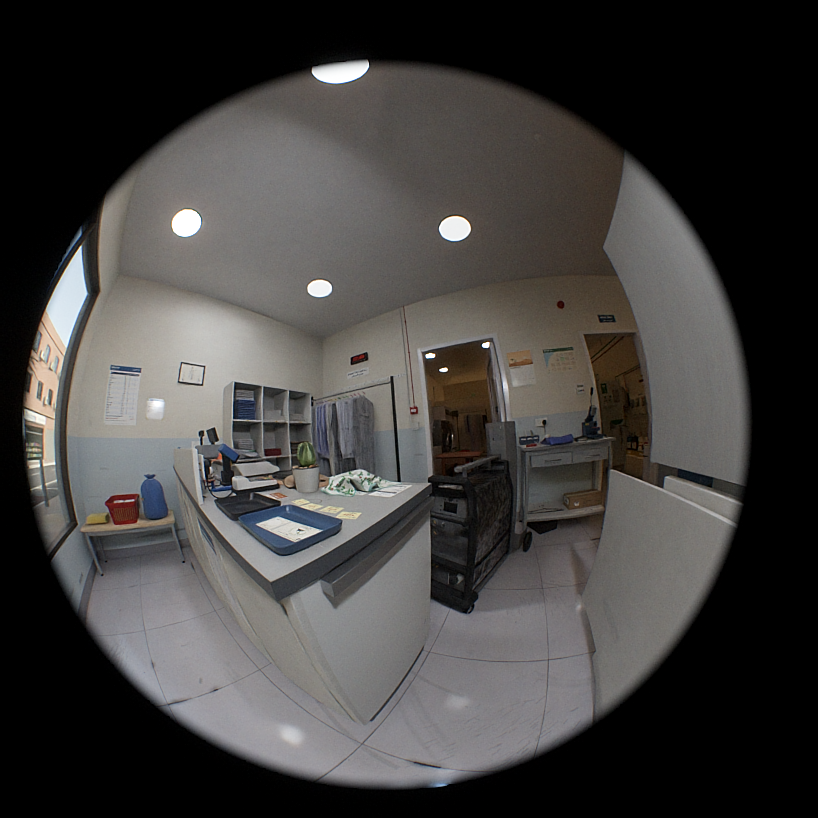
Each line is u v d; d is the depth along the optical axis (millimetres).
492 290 2137
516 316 2011
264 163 433
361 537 350
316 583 246
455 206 1060
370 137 413
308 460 685
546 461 1465
